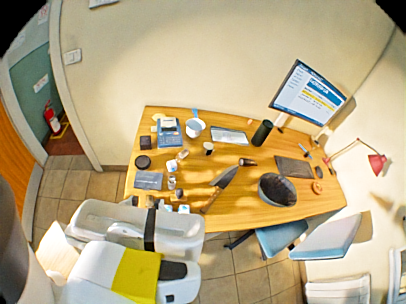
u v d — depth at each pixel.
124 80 0.581
